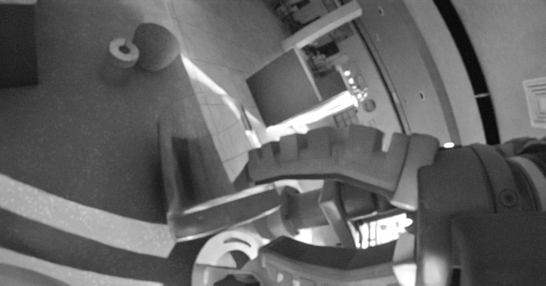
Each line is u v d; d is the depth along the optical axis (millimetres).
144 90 135
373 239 3243
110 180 96
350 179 58
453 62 1404
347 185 374
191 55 1346
